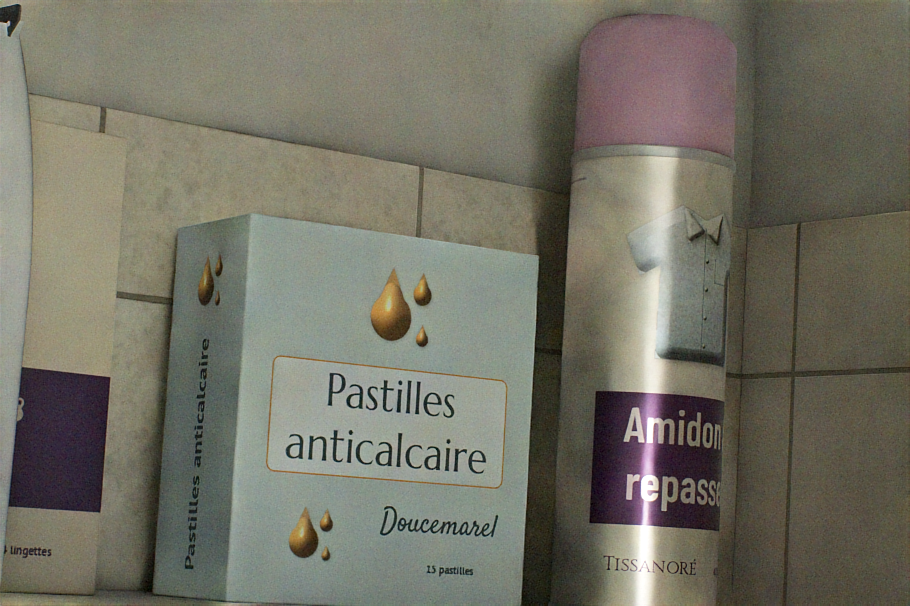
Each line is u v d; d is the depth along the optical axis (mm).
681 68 875
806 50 1049
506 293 812
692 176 872
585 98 892
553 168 993
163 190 861
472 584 796
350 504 770
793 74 1054
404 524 782
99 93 855
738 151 1064
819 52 1042
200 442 768
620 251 868
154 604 664
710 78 881
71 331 723
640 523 854
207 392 768
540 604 963
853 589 978
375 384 779
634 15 886
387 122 938
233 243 764
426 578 785
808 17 1050
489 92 973
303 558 758
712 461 871
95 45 855
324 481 765
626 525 854
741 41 1070
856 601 976
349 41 928
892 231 984
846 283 1001
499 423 807
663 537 854
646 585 851
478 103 969
